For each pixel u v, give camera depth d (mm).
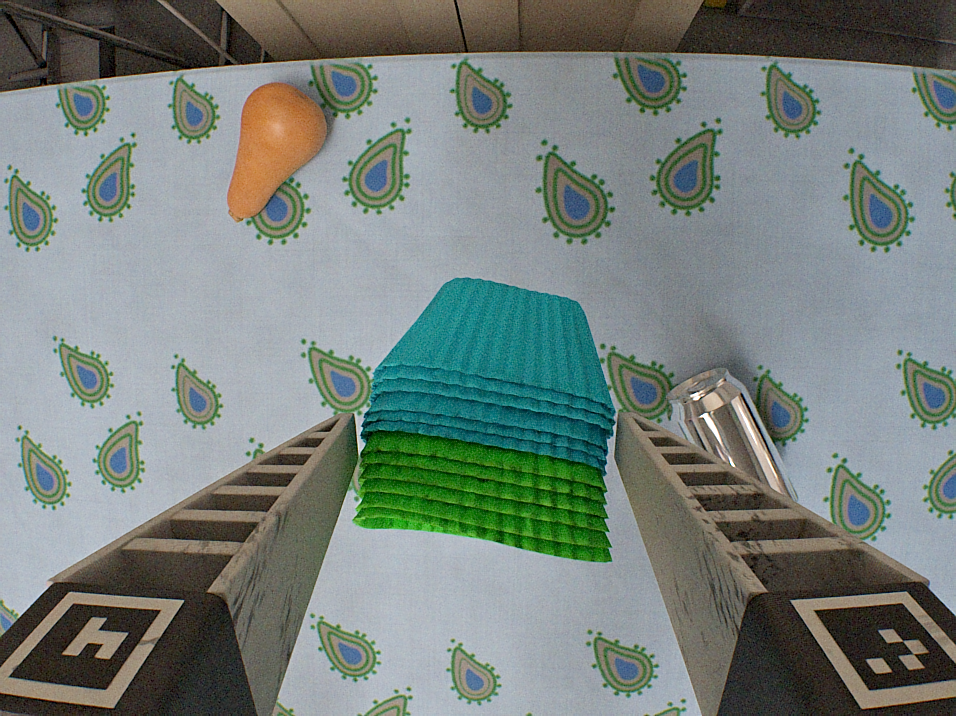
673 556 105
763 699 67
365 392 499
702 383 446
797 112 446
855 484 472
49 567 546
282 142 427
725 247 462
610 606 500
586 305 476
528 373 141
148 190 498
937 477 465
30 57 1339
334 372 500
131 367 516
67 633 65
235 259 497
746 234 460
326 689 532
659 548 114
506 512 131
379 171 480
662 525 112
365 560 515
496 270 480
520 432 139
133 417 521
